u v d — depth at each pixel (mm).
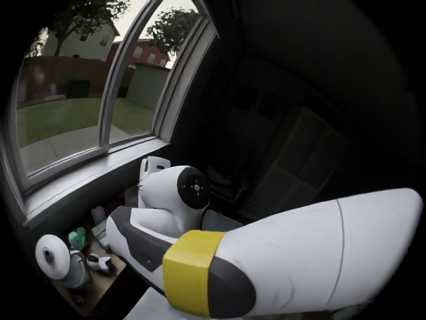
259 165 2152
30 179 146
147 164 307
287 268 51
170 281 59
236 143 1913
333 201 77
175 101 973
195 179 212
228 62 1401
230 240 82
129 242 106
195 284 54
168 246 84
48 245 104
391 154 831
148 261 82
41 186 206
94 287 190
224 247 75
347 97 1068
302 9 355
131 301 457
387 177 980
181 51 779
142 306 228
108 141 583
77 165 414
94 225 439
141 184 286
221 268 59
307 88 1615
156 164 316
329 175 1433
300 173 1544
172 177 199
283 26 697
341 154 1299
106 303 229
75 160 397
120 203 650
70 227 327
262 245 69
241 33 1140
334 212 63
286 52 1142
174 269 62
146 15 298
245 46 1500
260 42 1211
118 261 369
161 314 228
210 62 995
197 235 95
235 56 1496
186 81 903
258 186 1741
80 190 376
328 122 1243
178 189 186
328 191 1931
